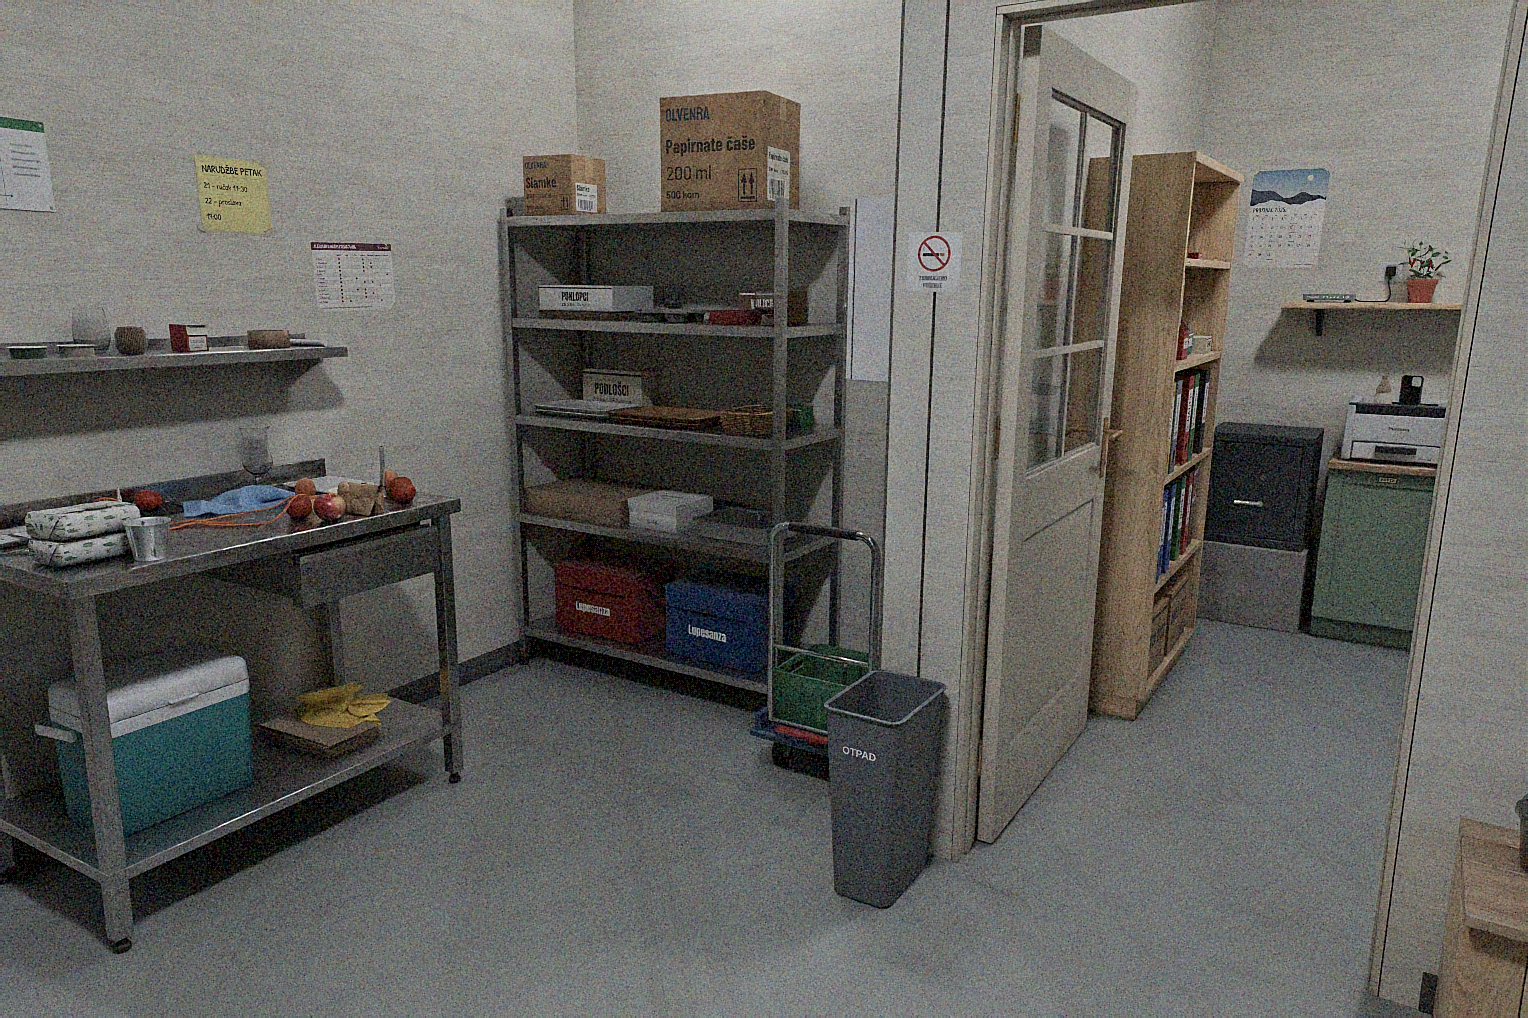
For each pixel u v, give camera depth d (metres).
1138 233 3.462
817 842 2.920
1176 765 3.413
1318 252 4.773
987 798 2.889
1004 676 2.828
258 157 3.109
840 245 3.641
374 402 3.542
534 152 4.018
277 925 2.544
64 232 2.709
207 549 2.487
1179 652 4.367
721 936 2.503
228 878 2.741
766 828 2.992
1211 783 3.295
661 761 3.401
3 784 2.688
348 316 3.420
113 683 2.588
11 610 2.710
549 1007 2.260
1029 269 2.603
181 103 2.912
